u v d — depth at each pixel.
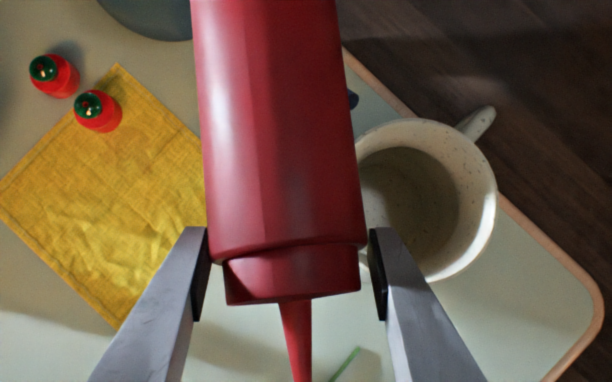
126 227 0.467
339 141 0.172
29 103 0.476
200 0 0.185
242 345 0.461
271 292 0.158
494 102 1.228
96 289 0.463
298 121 0.165
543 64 1.234
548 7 1.244
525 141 1.221
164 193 0.469
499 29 1.240
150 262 0.465
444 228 0.426
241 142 0.165
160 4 0.400
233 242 0.161
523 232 0.468
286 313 0.173
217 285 0.464
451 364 0.134
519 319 0.463
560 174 1.216
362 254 0.316
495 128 1.223
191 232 0.179
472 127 0.334
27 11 0.481
